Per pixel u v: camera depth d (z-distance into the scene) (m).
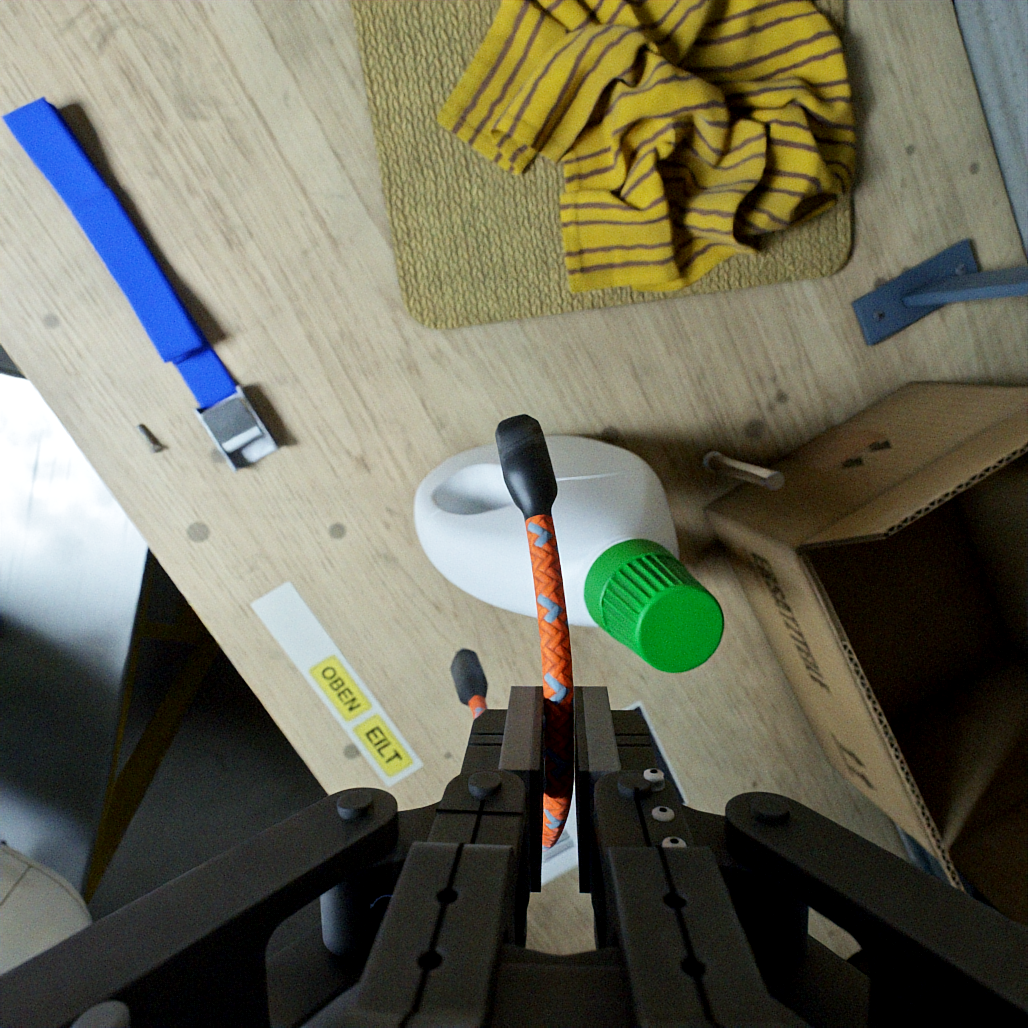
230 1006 0.084
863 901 0.084
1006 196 0.538
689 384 0.518
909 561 0.578
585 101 0.446
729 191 0.460
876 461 0.463
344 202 0.451
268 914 0.087
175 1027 0.079
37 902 0.402
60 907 0.413
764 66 0.479
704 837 0.105
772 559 0.459
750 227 0.476
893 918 0.082
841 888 0.086
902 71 0.505
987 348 0.560
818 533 0.423
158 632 1.144
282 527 0.481
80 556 0.546
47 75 0.409
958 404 0.477
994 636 0.609
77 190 0.415
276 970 0.100
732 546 0.519
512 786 0.110
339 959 0.102
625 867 0.083
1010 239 0.546
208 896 0.087
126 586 0.557
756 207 0.474
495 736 0.136
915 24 0.500
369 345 0.470
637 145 0.464
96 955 0.078
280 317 0.456
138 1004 0.076
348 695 0.512
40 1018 0.071
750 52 0.474
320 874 0.093
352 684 0.511
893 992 0.081
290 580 0.489
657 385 0.513
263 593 0.487
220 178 0.435
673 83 0.425
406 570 0.503
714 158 0.475
